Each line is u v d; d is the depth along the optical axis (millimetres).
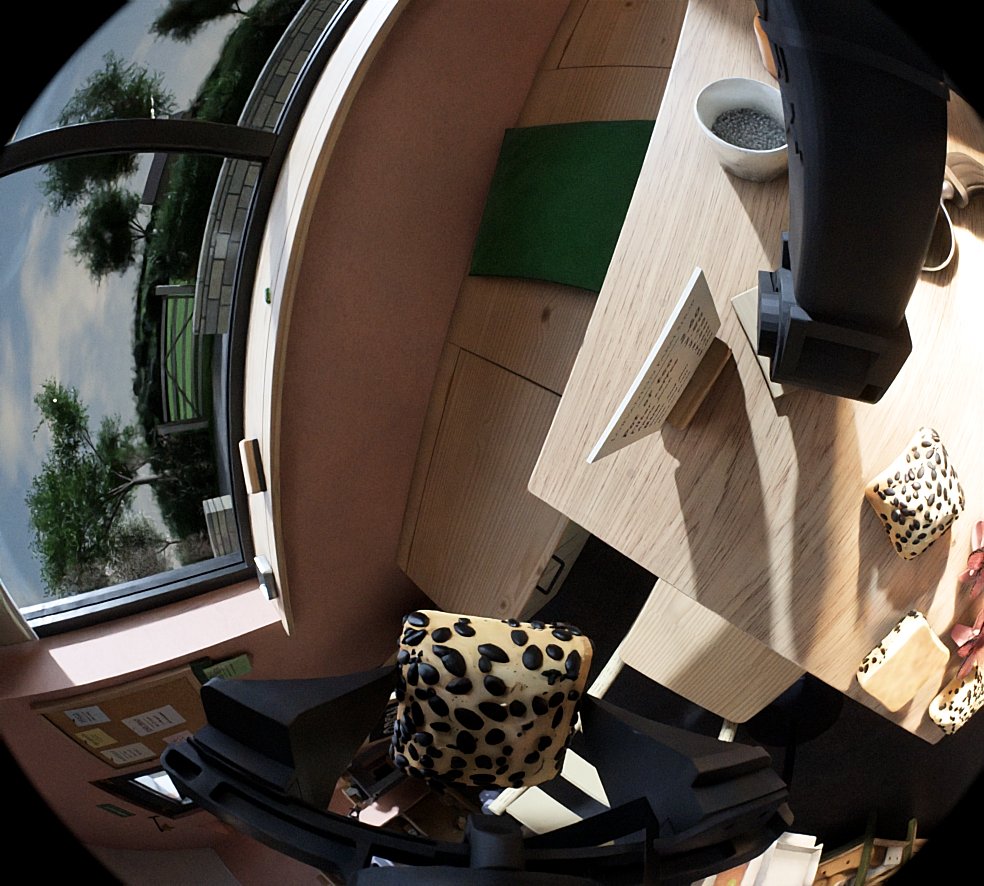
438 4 294
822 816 482
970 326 89
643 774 71
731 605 267
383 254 599
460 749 96
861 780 420
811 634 215
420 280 697
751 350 236
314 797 58
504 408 757
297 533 754
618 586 1132
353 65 302
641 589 1081
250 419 635
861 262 65
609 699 1203
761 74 142
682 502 291
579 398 339
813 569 217
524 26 425
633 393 147
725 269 235
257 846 1111
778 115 140
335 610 996
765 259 211
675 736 75
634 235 276
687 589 294
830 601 205
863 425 182
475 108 525
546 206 530
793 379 132
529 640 129
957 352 106
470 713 102
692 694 563
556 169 504
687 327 152
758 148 170
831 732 605
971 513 103
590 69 468
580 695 123
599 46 432
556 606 1305
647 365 141
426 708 106
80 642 352
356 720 87
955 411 116
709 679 540
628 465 318
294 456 664
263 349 530
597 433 333
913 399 147
